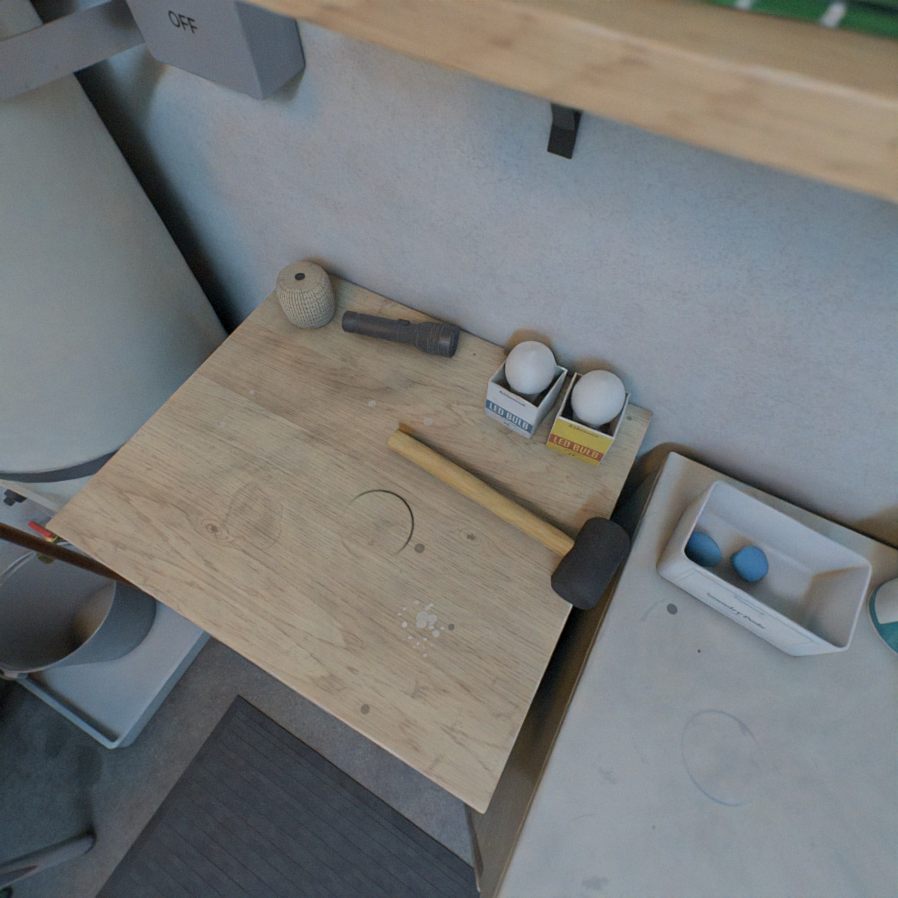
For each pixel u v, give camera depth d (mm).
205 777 1201
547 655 531
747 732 518
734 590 512
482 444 646
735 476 696
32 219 533
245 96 588
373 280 747
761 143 145
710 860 470
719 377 572
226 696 1284
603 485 622
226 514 599
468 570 571
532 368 563
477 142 489
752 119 141
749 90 137
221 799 1182
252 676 1306
